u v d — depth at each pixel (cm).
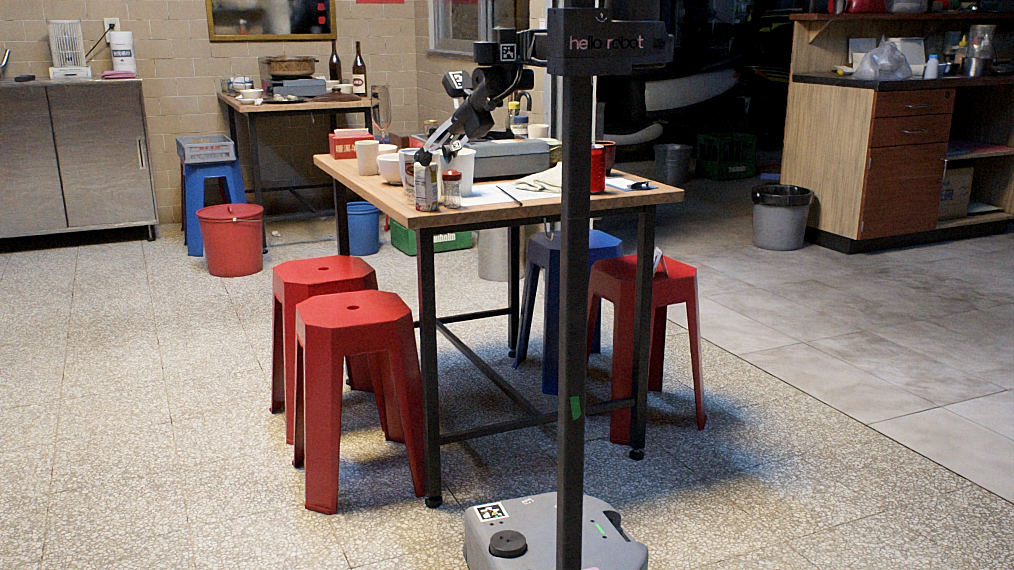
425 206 186.9
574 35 126.0
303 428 231.2
